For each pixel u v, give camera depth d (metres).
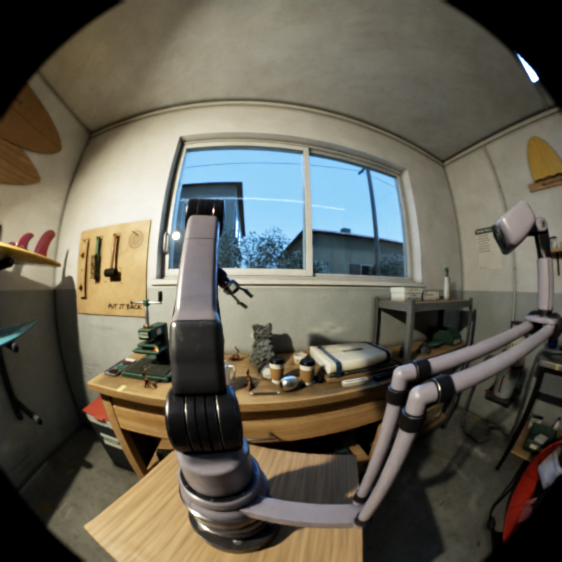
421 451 0.939
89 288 0.910
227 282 0.639
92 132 0.763
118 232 0.947
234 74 0.755
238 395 0.648
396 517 0.445
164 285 1.038
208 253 0.286
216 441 0.174
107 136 0.842
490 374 0.091
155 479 0.280
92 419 0.620
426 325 1.394
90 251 0.901
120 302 0.969
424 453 0.905
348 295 1.241
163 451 0.760
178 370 0.198
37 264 0.483
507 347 0.764
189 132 1.008
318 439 0.994
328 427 0.698
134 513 0.139
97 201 0.897
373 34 0.299
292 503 0.177
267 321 1.153
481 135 0.728
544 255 0.082
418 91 0.666
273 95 1.015
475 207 1.191
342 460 0.429
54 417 0.529
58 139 0.401
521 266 0.755
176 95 0.829
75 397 0.860
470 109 0.536
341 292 1.231
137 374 0.641
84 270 0.874
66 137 0.484
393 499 0.594
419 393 0.109
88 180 0.852
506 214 0.118
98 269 0.906
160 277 1.094
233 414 0.193
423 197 1.374
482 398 1.035
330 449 1.013
